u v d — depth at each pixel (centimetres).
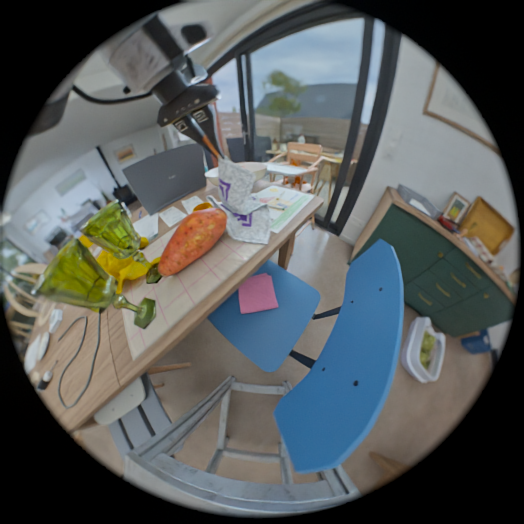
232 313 44.7
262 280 52.6
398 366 41.1
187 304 18.8
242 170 24.7
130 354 11.7
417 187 45.9
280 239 28.3
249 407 43.5
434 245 34.9
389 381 5.3
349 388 8.6
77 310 14.0
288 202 40.3
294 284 51.6
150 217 43.4
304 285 51.0
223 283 21.6
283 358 33.2
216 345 70.3
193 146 37.6
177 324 16.5
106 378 7.3
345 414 5.7
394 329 9.1
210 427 32.7
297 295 48.3
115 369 9.1
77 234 122.2
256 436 30.2
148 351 12.8
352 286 27.0
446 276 31.5
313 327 75.3
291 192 46.4
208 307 18.7
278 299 47.8
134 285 21.0
